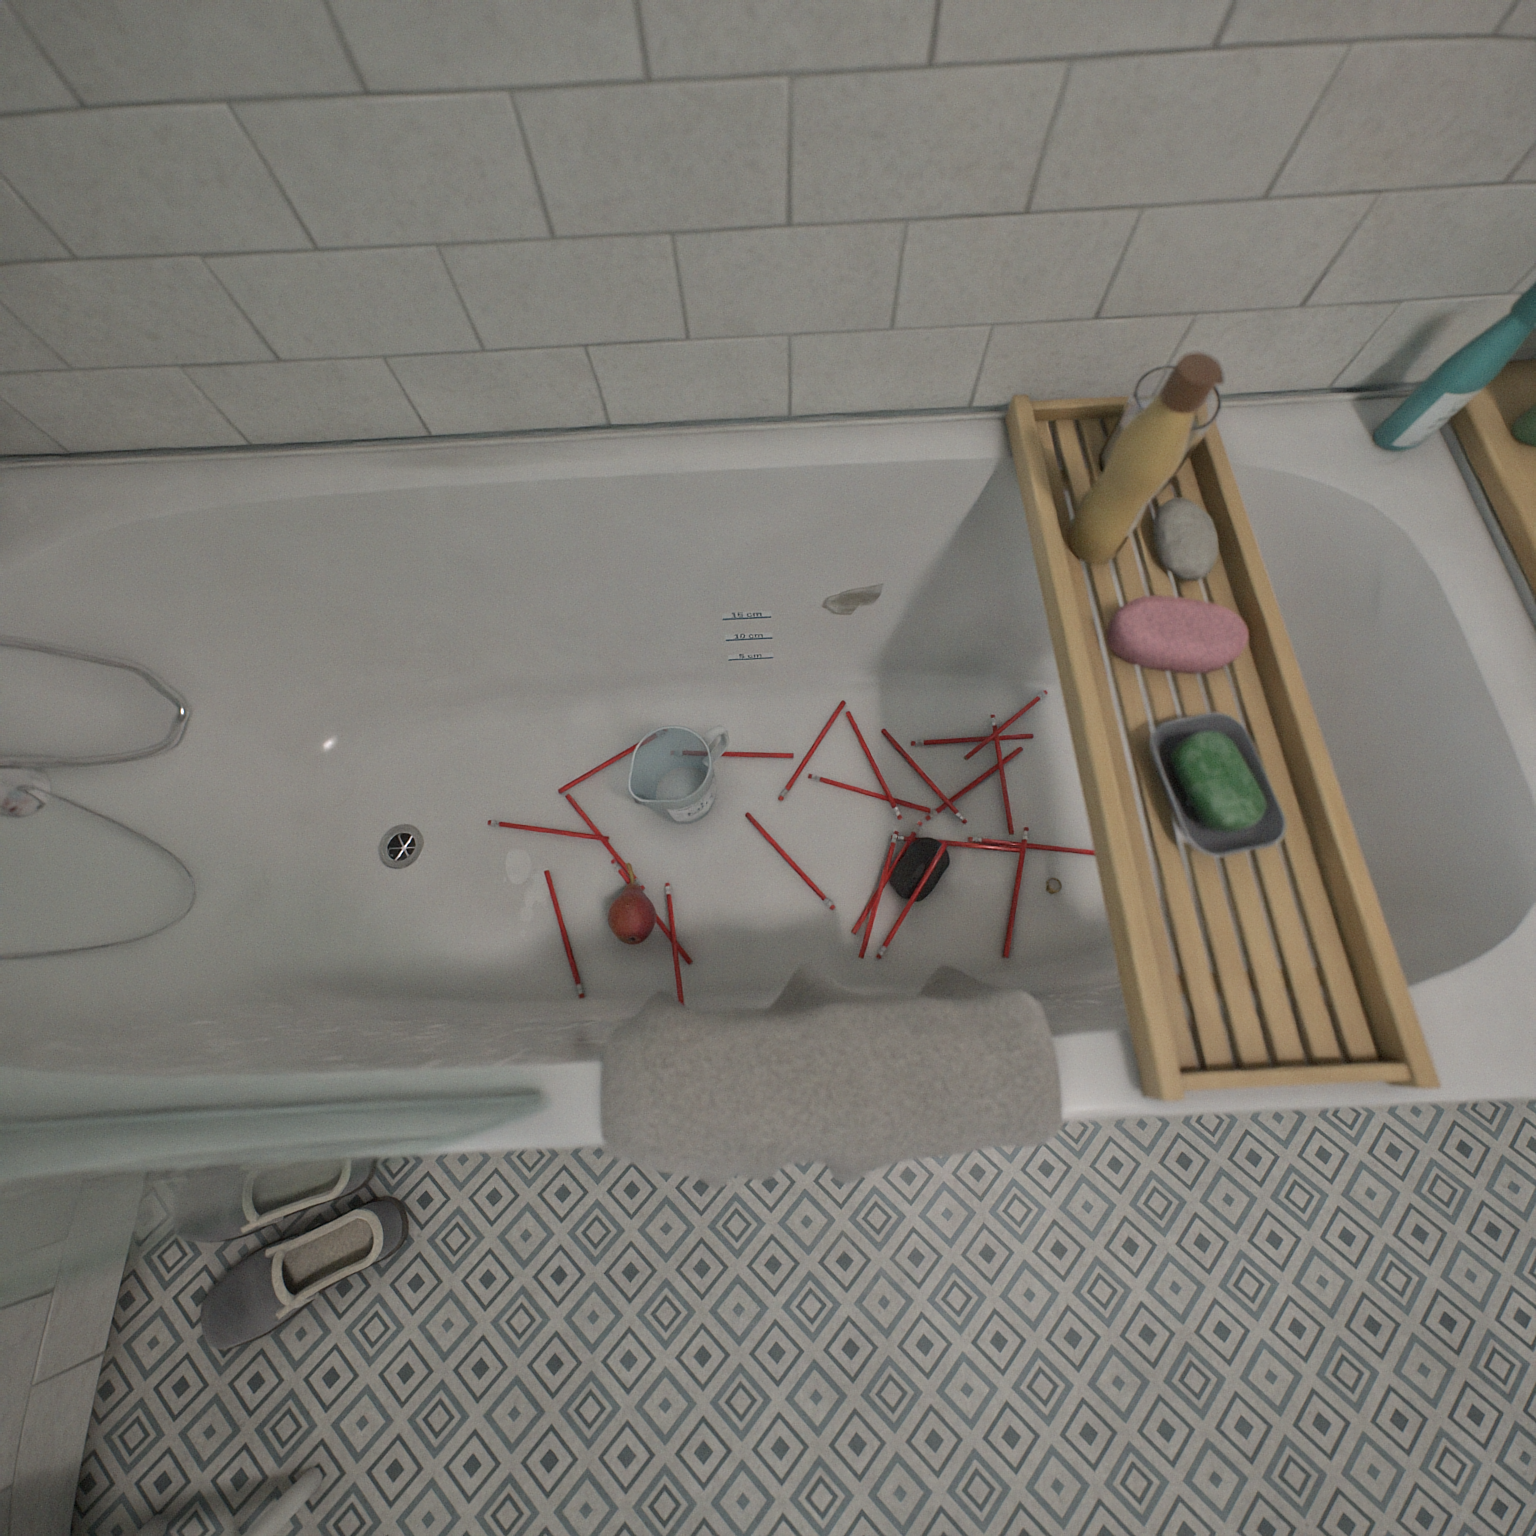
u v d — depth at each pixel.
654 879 1.046
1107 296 0.684
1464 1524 0.882
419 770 1.112
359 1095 0.571
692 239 0.616
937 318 0.697
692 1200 1.020
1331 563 0.806
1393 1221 0.995
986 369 0.755
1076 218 0.616
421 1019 0.950
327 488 0.786
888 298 0.675
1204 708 0.661
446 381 0.737
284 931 1.013
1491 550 0.726
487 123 0.532
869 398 0.784
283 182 0.563
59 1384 0.910
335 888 1.050
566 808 1.086
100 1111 0.571
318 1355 0.966
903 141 0.555
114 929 0.830
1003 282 0.666
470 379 0.737
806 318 0.691
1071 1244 0.992
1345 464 0.767
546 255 0.623
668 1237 1.005
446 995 0.995
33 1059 0.610
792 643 1.086
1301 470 0.770
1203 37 0.507
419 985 1.001
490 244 0.613
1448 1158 1.020
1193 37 0.506
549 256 0.624
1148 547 0.723
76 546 0.779
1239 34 0.506
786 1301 0.976
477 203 0.582
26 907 0.760
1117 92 0.533
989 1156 1.032
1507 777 0.661
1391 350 0.759
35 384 0.721
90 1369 0.951
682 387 0.759
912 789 1.086
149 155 0.543
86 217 0.581
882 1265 0.988
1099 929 1.009
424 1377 0.955
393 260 0.621
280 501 0.789
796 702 1.139
